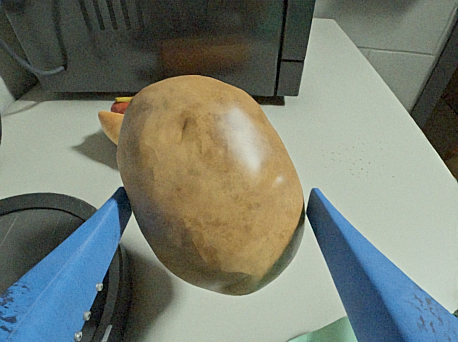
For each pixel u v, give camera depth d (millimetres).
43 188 240
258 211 93
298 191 109
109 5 264
